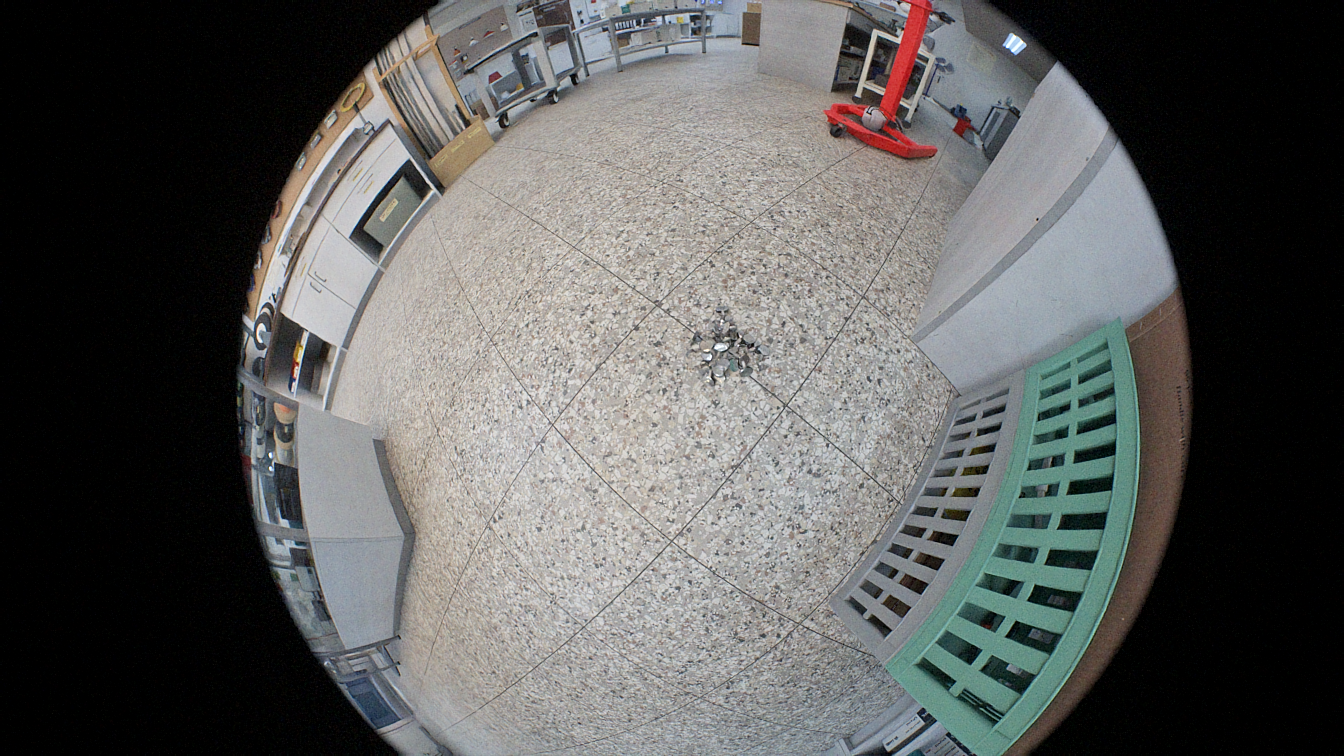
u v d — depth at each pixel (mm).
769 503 481
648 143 733
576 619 419
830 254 597
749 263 588
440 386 536
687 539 468
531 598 424
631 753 271
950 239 573
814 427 510
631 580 447
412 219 726
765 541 465
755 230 611
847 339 548
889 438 502
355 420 508
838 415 514
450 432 508
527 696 318
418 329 586
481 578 424
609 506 480
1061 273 130
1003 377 368
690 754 285
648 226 619
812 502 480
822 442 503
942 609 188
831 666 383
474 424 513
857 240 612
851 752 194
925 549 314
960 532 261
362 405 526
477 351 554
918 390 523
